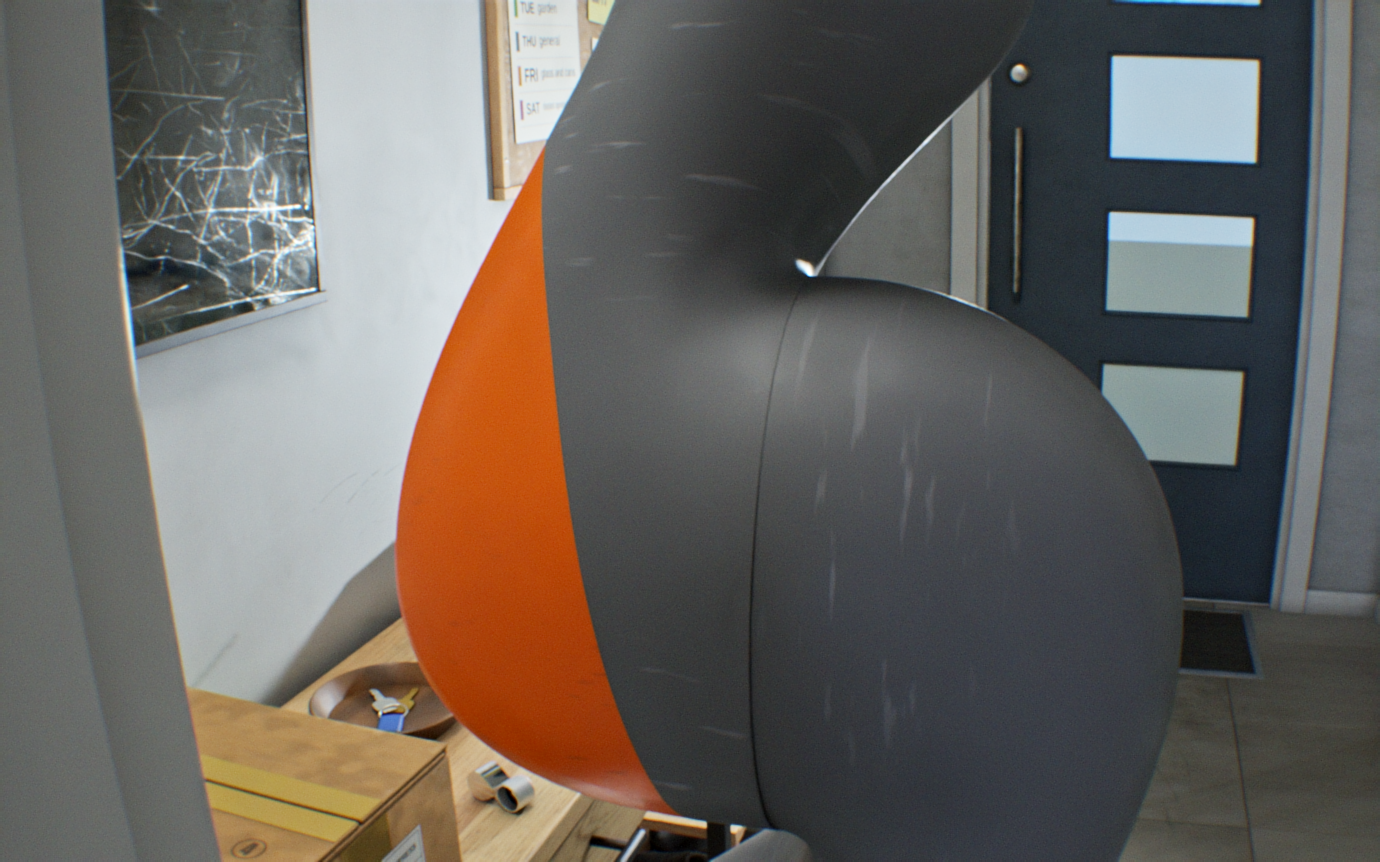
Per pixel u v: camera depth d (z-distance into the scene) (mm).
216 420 1038
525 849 897
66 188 89
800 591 299
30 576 82
